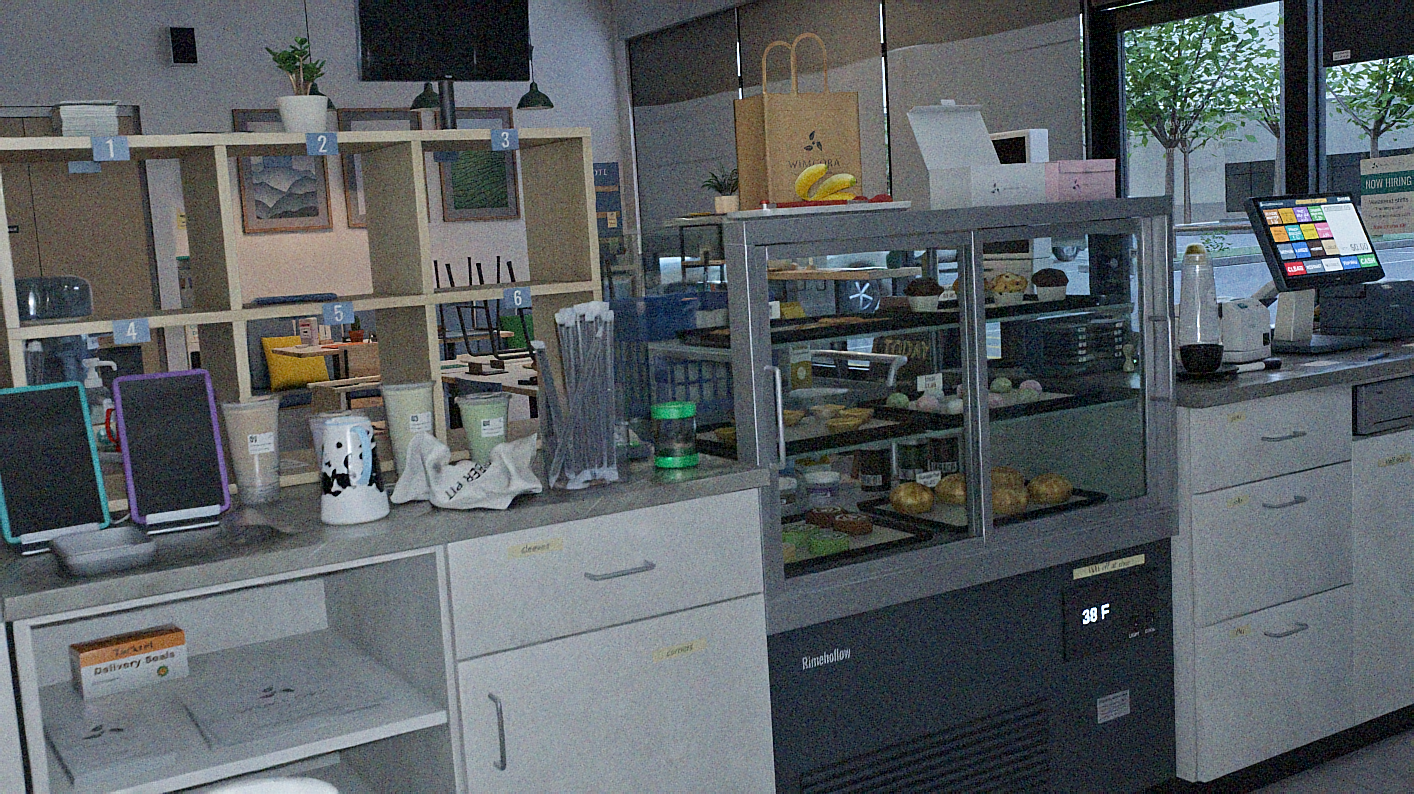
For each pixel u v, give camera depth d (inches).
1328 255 130.26
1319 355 127.42
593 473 85.17
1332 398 117.57
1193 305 121.78
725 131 340.71
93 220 290.73
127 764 72.54
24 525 75.55
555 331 108.36
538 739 81.18
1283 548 115.63
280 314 90.38
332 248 346.39
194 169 93.16
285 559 71.99
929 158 104.64
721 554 86.85
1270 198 129.31
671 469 88.72
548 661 81.15
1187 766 113.31
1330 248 130.75
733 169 339.48
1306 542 117.16
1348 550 120.25
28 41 280.94
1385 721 129.61
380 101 349.98
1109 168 108.60
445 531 76.43
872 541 104.04
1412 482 124.38
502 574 79.24
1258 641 114.82
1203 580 110.71
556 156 104.60
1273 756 116.95
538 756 81.26
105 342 174.28
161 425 80.52
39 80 282.46
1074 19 242.07
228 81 330.75
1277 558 115.32
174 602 93.96
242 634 96.45
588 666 82.55
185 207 97.03
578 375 85.56
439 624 78.75
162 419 80.64
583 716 82.62
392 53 97.59
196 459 80.71
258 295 337.91
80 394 79.07
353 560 75.48
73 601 66.88
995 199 101.14
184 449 80.67
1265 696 115.81
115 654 86.38
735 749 88.47
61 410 78.27
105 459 112.33
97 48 287.56
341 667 88.80
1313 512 117.36
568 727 82.15
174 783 71.93
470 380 201.38
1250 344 124.45
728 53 335.89
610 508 81.65
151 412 80.49
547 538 80.54
